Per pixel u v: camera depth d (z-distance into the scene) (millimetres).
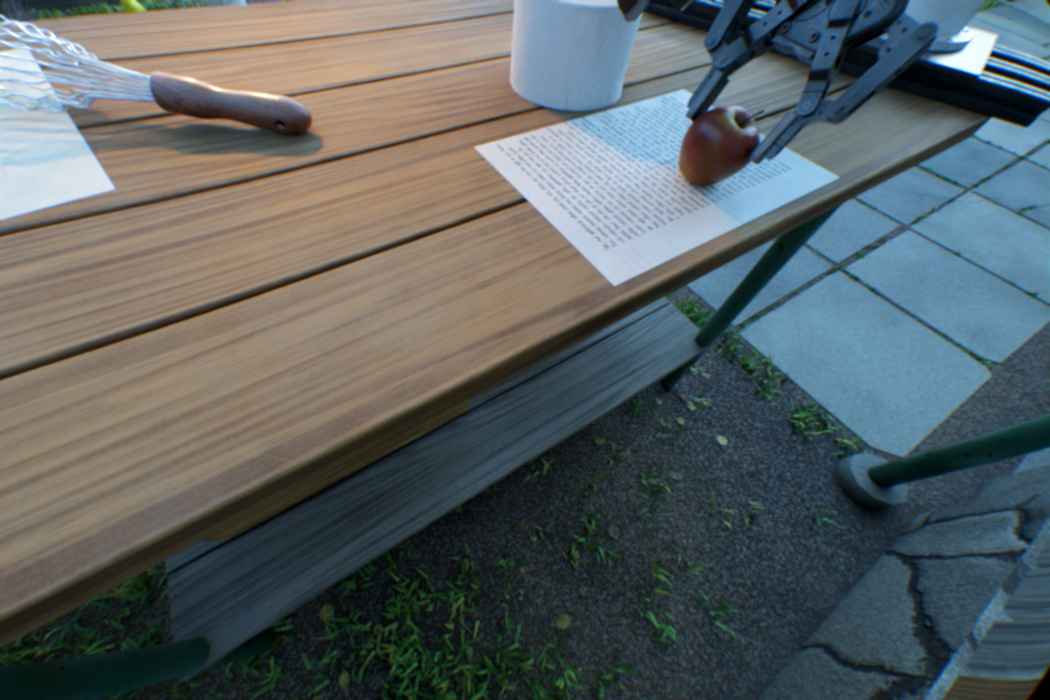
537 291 283
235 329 249
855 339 1239
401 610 776
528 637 764
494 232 316
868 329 1265
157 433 209
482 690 695
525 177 361
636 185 365
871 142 436
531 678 732
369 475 707
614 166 381
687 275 317
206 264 278
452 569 820
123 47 446
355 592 788
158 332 244
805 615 818
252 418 217
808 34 288
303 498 670
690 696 734
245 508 206
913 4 488
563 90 422
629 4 318
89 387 222
